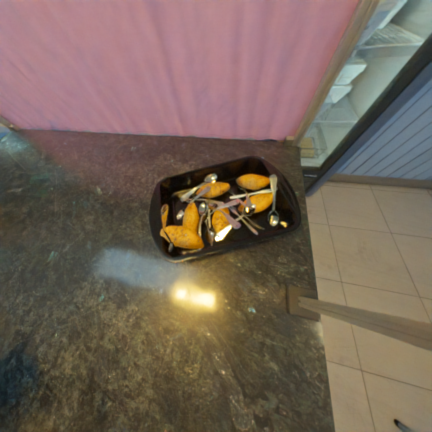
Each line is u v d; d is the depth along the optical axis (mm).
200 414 232
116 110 601
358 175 1194
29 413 250
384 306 828
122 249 390
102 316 314
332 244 1028
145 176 529
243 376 248
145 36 387
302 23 316
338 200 1203
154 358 271
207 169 429
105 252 390
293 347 261
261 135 556
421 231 1017
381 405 653
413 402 649
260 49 362
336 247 1016
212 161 536
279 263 335
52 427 239
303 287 307
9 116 783
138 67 457
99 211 465
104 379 263
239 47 367
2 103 708
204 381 250
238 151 552
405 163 1018
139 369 265
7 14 409
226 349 268
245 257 349
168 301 317
